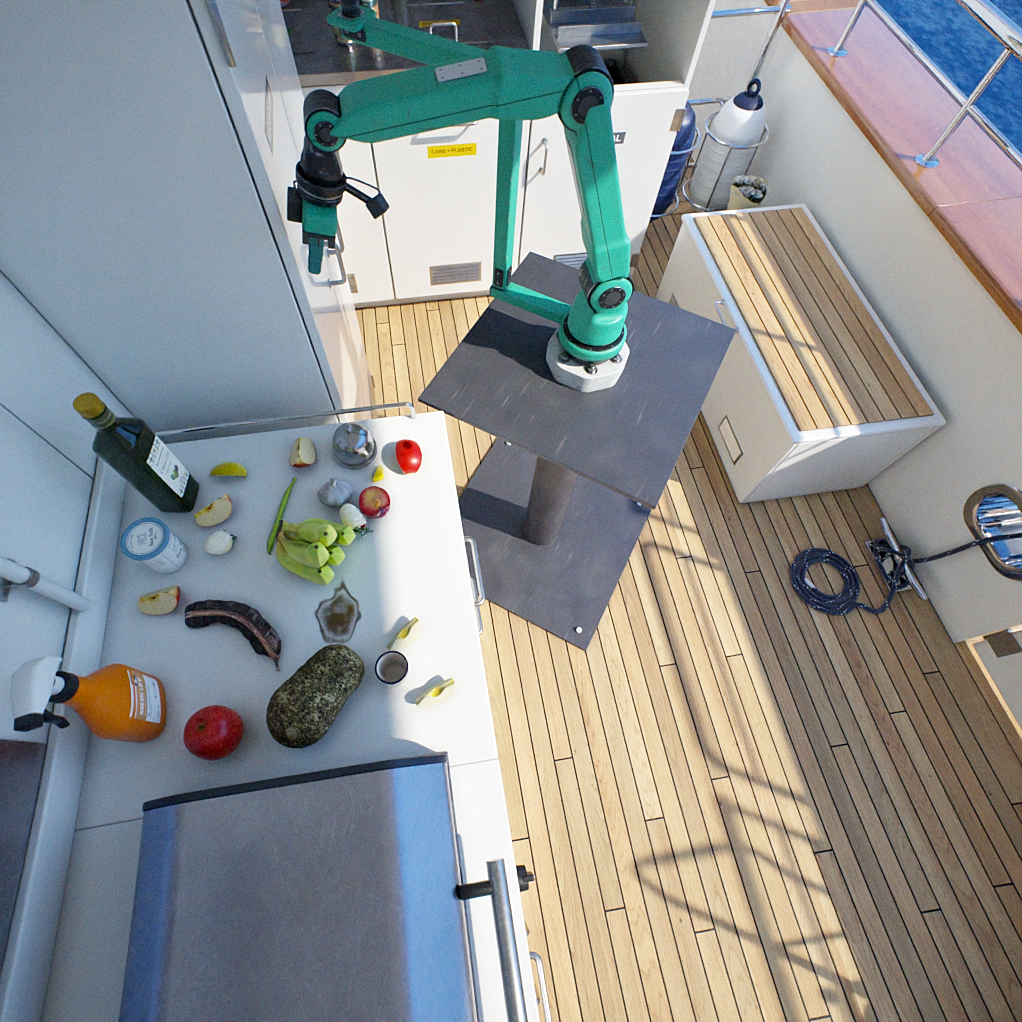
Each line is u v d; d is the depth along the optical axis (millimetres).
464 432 2221
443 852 729
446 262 2295
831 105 2085
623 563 1970
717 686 1800
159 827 700
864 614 1915
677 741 1724
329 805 706
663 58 1952
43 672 641
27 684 623
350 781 719
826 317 1941
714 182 2473
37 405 857
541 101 706
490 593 1913
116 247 811
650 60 2045
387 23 881
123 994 645
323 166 744
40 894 723
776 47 2330
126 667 799
